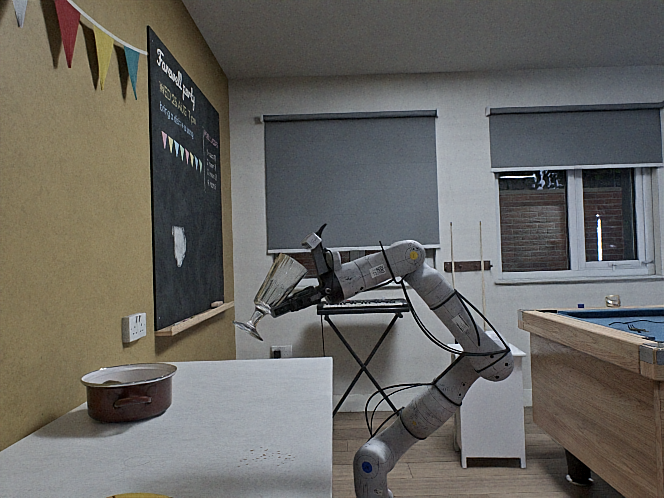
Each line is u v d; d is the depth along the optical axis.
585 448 2.001
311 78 3.641
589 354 1.879
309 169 3.616
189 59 2.634
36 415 1.199
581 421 2.027
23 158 1.180
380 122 3.623
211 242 2.942
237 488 0.835
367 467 1.242
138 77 1.914
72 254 1.388
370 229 3.605
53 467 0.946
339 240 3.604
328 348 3.608
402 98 3.636
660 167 3.621
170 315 2.166
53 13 1.330
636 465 1.661
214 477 0.880
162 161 2.126
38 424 1.206
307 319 3.612
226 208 3.444
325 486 0.832
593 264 3.692
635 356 1.590
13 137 1.145
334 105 3.637
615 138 3.610
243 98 3.640
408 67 3.527
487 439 2.573
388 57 3.338
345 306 3.214
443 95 3.636
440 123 3.632
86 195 1.478
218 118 3.234
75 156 1.421
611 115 3.616
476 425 2.579
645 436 1.607
